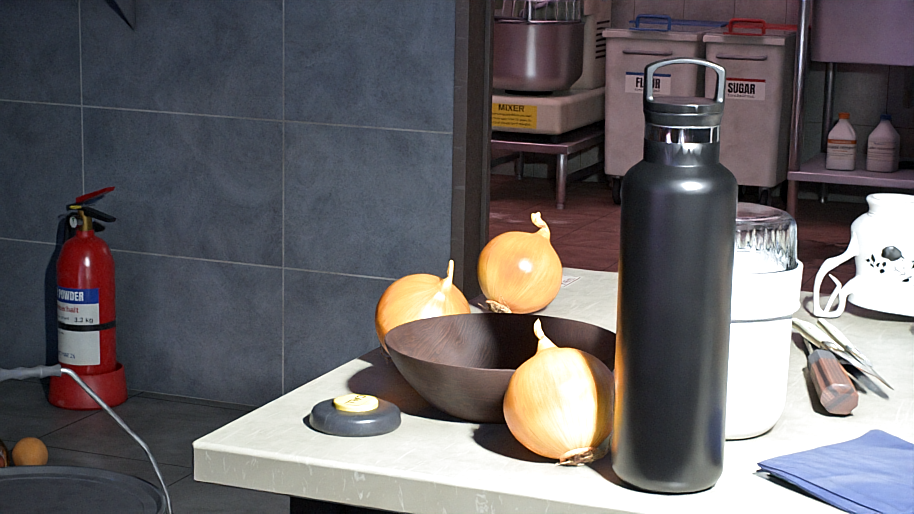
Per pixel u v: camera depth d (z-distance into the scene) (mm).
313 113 3840
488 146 3807
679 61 1129
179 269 4031
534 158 7443
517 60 6627
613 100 6679
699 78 6619
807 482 1169
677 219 1119
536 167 7446
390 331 1366
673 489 1156
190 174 3978
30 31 4065
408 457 1228
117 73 4001
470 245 3795
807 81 6859
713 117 1125
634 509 1140
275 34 3840
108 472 2253
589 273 1851
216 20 3887
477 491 1177
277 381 3988
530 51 6614
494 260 1629
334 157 3840
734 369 1256
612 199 6940
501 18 6564
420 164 3769
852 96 6920
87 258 3924
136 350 4111
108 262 3954
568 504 1155
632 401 1154
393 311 1428
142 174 4023
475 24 3704
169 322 4065
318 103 3832
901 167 6530
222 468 1247
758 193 7121
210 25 3894
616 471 1176
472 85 3720
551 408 1191
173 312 4056
